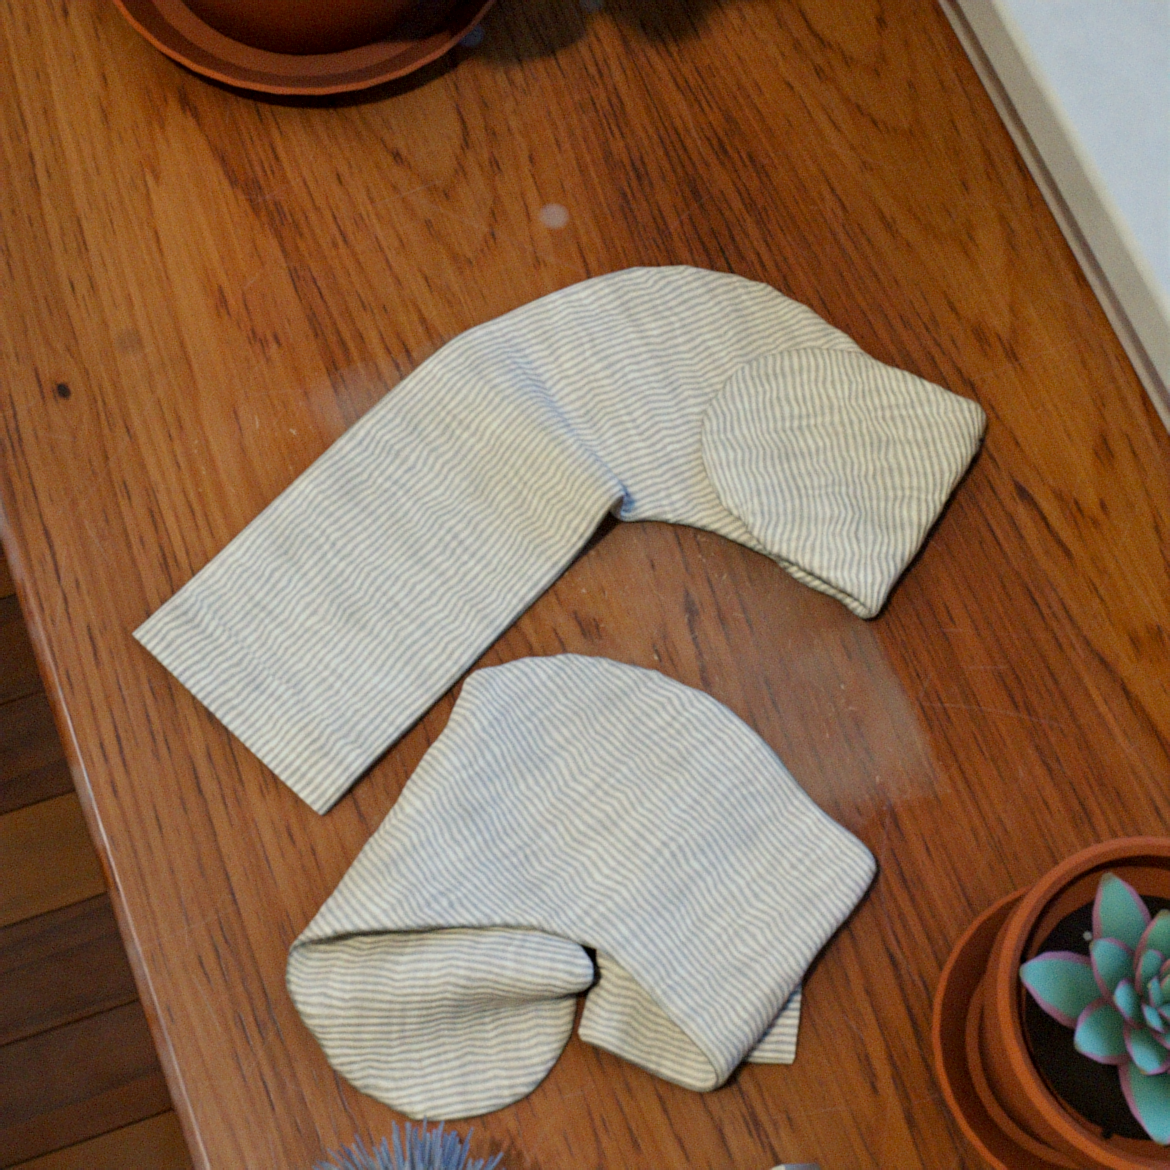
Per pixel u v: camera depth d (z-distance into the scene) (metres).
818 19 0.788
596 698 0.667
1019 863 0.660
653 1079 0.625
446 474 0.697
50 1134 1.070
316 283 0.728
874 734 0.674
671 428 0.708
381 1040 0.616
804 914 0.632
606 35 0.779
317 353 0.717
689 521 0.697
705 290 0.732
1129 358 0.733
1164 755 0.678
